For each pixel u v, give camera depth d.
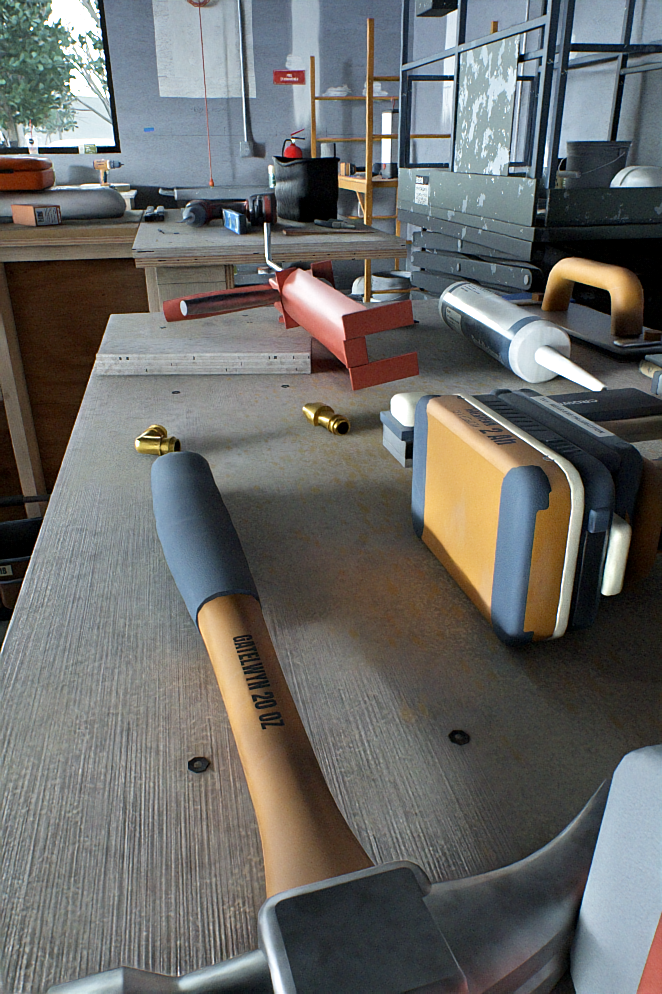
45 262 2.005
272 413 0.543
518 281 2.781
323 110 5.922
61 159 5.712
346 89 5.891
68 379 2.145
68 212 2.054
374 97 5.807
